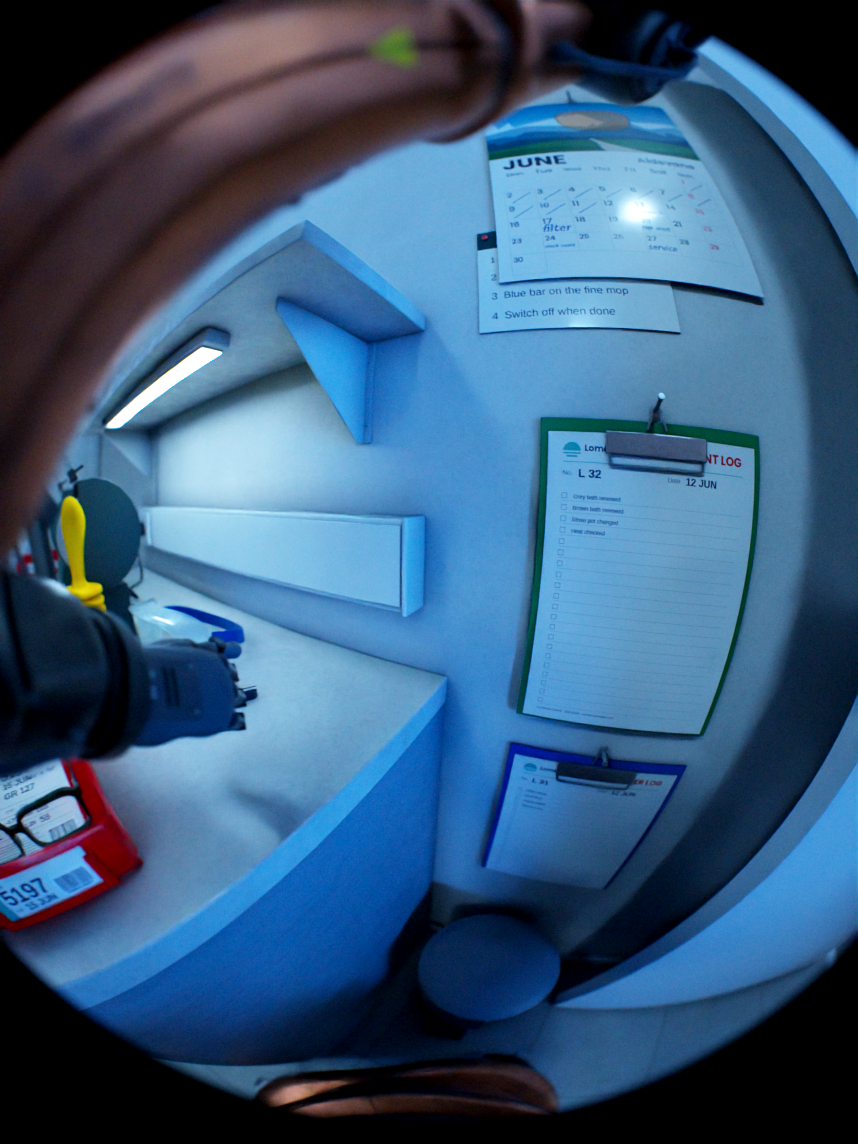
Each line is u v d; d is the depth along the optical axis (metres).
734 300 0.188
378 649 0.428
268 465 0.477
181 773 0.183
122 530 0.365
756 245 0.146
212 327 0.272
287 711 0.296
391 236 0.338
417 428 0.363
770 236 0.129
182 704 0.126
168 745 0.208
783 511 0.206
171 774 0.178
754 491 0.217
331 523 0.379
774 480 0.207
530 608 0.336
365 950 0.238
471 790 0.399
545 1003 0.228
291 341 0.347
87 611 0.082
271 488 0.479
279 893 0.137
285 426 0.452
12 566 0.588
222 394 0.520
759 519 0.221
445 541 0.367
